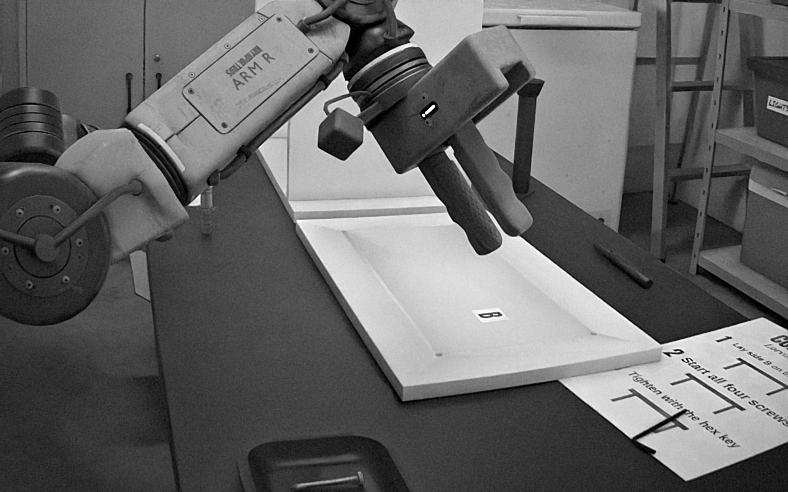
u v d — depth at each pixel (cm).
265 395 73.2
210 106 59.7
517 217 63.8
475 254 106.2
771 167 279.0
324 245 106.3
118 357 215.7
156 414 190.8
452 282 97.4
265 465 61.5
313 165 122.1
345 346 83.9
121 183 54.1
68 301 49.3
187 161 56.9
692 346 85.5
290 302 93.1
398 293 93.6
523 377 77.4
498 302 92.4
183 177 56.6
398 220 117.1
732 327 89.8
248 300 92.6
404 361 78.2
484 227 66.8
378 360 80.4
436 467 63.9
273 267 102.3
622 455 65.9
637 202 378.0
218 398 71.7
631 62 315.6
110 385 200.8
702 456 65.0
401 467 60.9
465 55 61.7
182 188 56.9
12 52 304.0
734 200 346.1
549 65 305.7
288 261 104.6
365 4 67.9
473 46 61.2
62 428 177.9
